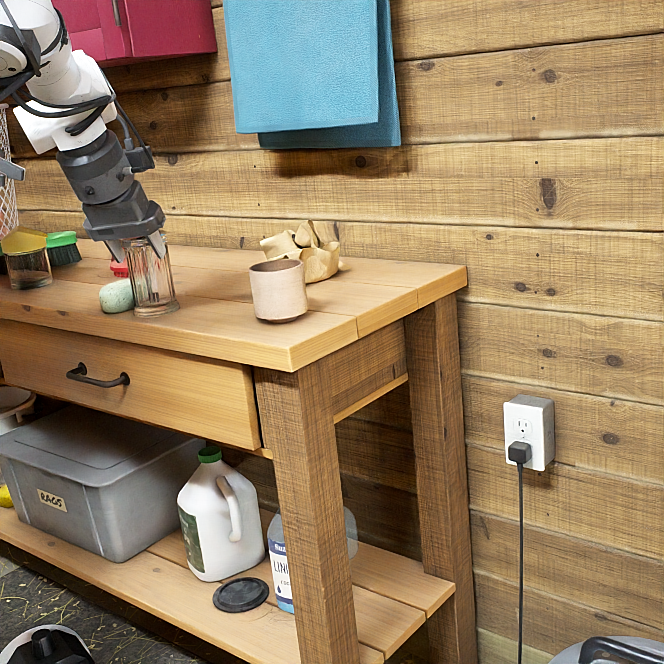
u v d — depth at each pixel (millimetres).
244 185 1719
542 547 1518
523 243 1360
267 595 1587
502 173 1347
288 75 1431
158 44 1538
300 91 1424
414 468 1658
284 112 1459
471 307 1460
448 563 1566
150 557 1769
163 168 1862
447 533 1545
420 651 1806
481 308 1448
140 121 1863
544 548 1516
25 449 1865
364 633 1459
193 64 1705
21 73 883
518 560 1562
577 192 1277
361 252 1578
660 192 1200
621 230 1255
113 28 1484
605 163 1237
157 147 1853
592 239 1285
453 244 1445
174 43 1566
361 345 1375
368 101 1338
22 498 1919
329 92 1378
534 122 1287
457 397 1502
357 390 1381
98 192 1157
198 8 1601
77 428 1944
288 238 1470
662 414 1298
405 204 1482
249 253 1724
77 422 1980
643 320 1279
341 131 1456
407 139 1440
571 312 1348
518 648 1514
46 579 2281
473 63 1321
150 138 1859
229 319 1258
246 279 1500
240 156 1702
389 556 1680
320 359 1184
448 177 1411
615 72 1190
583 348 1348
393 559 1669
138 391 1375
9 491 1949
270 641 1465
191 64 1709
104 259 1832
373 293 1317
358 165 1522
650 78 1163
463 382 1519
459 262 1448
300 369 1152
